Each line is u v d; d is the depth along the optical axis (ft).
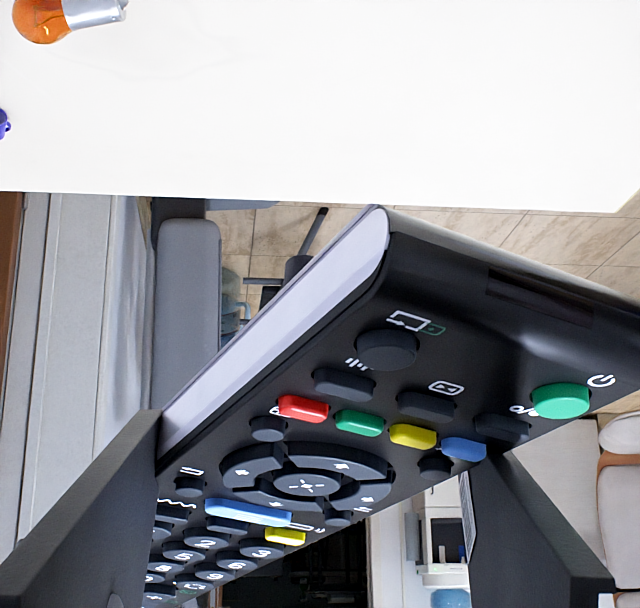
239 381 0.425
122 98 1.443
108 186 1.749
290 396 0.405
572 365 0.366
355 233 0.352
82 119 1.505
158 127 1.532
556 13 1.241
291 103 1.461
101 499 0.382
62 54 1.325
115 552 0.412
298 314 0.381
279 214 7.751
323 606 38.625
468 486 0.495
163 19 1.247
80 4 1.147
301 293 0.385
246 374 0.419
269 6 1.222
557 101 1.462
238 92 1.428
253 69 1.367
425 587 16.047
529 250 8.603
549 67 1.368
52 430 4.862
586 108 1.483
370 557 16.766
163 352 5.802
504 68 1.369
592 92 1.437
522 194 1.799
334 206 7.602
